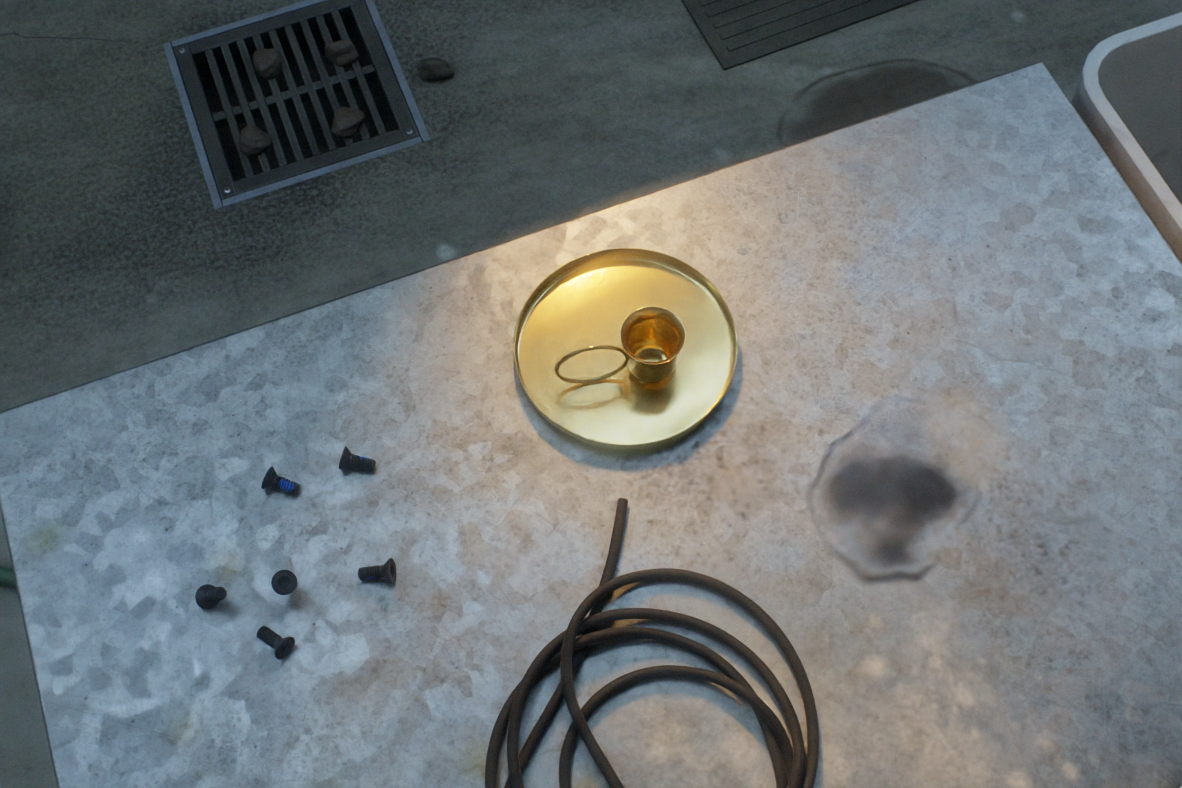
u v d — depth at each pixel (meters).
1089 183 0.692
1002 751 0.567
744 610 0.597
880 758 0.567
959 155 0.701
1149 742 0.568
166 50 1.855
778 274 0.672
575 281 0.672
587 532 0.615
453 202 1.734
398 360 0.656
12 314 1.676
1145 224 0.680
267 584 0.608
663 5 1.869
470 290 0.673
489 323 0.664
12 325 1.670
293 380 0.653
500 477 0.628
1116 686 0.578
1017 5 1.854
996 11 1.850
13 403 1.622
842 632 0.592
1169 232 0.691
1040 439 0.630
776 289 0.669
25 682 1.471
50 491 0.630
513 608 0.600
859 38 1.835
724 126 1.776
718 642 0.591
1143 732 0.569
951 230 0.681
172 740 0.578
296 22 1.873
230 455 0.636
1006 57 1.815
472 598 0.603
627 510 0.619
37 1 1.901
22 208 1.746
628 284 0.671
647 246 0.682
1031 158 0.699
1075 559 0.604
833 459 0.628
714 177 0.699
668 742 0.573
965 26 1.840
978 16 1.847
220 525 0.621
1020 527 0.611
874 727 0.573
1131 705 0.575
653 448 0.633
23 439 0.643
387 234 1.715
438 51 1.843
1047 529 0.610
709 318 0.661
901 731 0.572
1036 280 0.667
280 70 1.831
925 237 0.680
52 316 1.674
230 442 0.639
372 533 0.617
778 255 0.677
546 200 1.732
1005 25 1.839
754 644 0.590
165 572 0.612
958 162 0.699
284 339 0.663
